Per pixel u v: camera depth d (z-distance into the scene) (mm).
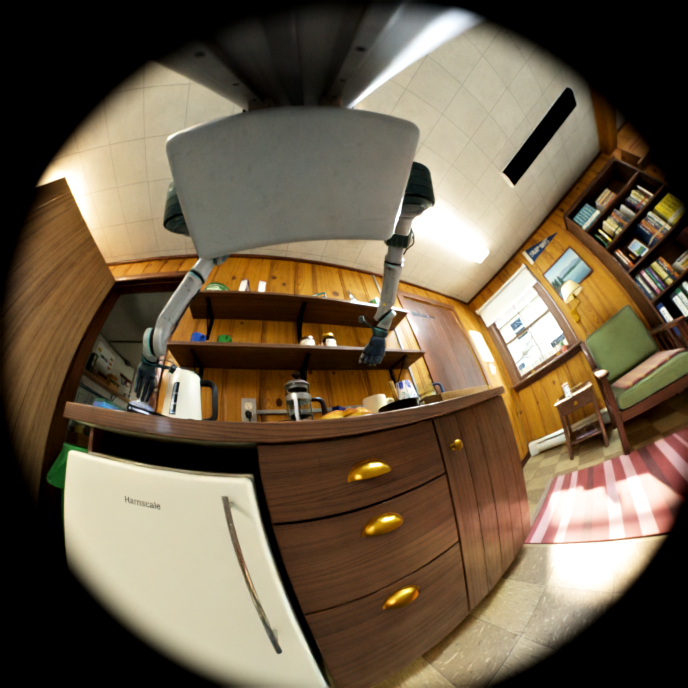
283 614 100
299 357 889
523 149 520
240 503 218
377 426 401
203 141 57
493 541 315
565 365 1200
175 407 379
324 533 252
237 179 107
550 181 705
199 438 242
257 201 136
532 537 359
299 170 120
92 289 384
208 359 724
